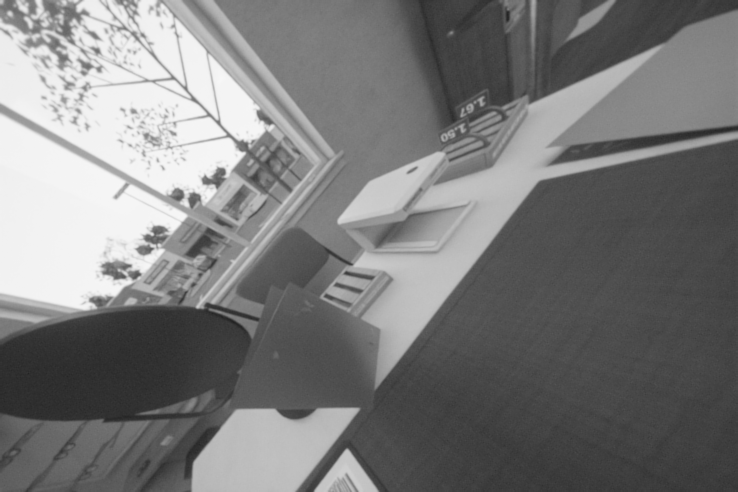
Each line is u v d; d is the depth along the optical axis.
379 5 0.875
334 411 0.220
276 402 0.120
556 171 0.206
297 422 0.246
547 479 0.108
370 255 0.347
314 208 1.089
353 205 0.284
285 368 0.130
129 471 1.100
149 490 1.056
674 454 0.090
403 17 0.945
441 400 0.159
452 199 0.288
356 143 1.069
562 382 0.123
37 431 0.815
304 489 0.192
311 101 0.884
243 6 0.672
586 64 1.057
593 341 0.124
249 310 1.125
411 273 0.259
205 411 0.247
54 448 0.870
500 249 0.197
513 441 0.123
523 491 0.110
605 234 0.150
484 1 0.599
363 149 1.103
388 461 0.159
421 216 0.297
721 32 0.159
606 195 0.163
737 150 0.129
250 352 0.127
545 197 0.196
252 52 0.731
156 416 0.215
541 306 0.151
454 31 0.657
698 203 0.127
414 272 0.257
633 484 0.092
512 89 1.097
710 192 0.127
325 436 0.210
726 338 0.097
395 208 0.205
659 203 0.139
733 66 0.146
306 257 0.731
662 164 0.150
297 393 0.133
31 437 0.812
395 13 0.921
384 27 0.920
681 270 0.117
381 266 0.309
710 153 0.137
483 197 0.251
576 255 0.154
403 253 0.292
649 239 0.133
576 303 0.139
